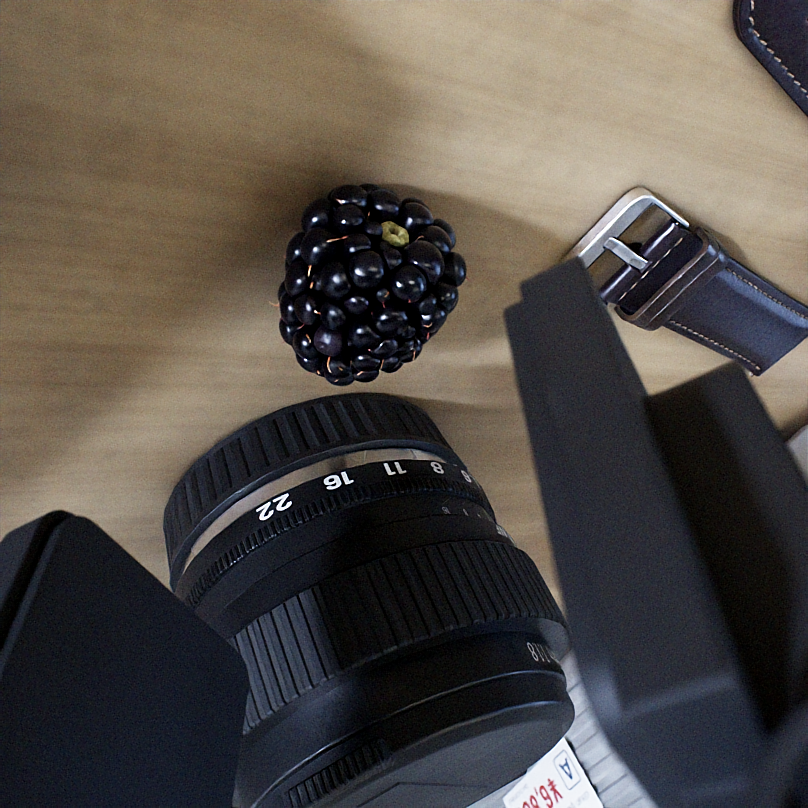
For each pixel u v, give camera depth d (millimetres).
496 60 111
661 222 151
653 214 148
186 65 96
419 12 102
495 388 171
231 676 94
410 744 116
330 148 112
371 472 139
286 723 123
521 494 212
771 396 225
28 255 107
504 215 134
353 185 111
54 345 119
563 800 317
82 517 83
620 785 296
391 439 146
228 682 93
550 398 54
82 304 116
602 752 304
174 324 125
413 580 125
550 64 115
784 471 51
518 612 128
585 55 116
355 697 120
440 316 111
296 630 123
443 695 120
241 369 138
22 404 125
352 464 142
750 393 57
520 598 131
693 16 118
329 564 128
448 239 111
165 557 172
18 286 109
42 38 88
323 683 118
